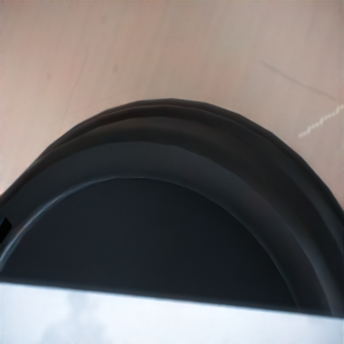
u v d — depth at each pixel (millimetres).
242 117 104
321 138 194
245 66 199
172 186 94
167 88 204
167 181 94
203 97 202
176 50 204
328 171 193
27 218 96
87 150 95
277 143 102
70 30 212
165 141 93
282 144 102
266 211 90
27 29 215
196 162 92
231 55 200
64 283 98
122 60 208
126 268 96
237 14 199
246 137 100
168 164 92
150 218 95
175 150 92
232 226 93
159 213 95
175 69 204
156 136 93
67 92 212
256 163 94
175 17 204
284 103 196
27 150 215
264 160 97
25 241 99
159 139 93
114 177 94
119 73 208
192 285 94
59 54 212
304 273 89
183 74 203
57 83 213
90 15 210
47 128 213
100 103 209
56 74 213
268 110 197
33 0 215
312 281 89
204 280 94
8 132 216
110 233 96
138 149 93
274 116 197
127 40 207
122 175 94
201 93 202
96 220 96
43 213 98
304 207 94
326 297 89
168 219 95
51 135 213
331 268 91
